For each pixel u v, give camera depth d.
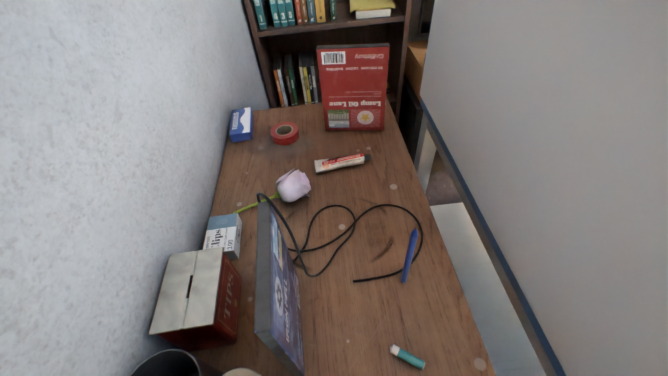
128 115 0.364
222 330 0.366
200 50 0.619
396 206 0.538
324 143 0.672
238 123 0.704
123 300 0.320
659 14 0.241
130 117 0.367
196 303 0.355
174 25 0.514
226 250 0.472
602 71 0.295
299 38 1.371
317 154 0.649
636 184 0.275
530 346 0.877
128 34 0.383
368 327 0.409
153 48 0.439
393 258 0.474
